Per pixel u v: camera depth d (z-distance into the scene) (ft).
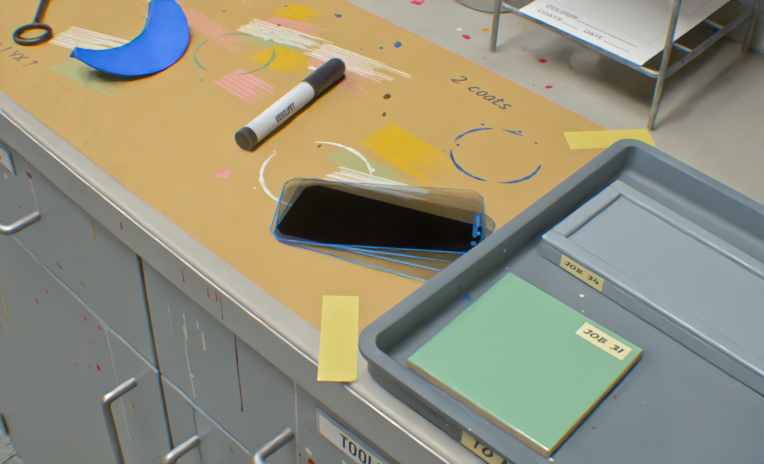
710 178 2.473
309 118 2.762
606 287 2.242
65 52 2.991
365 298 2.243
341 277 2.291
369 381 2.062
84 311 3.124
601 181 2.537
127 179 2.529
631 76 3.011
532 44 3.125
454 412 1.883
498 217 2.474
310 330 2.165
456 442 1.950
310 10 3.227
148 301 2.706
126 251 2.657
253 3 3.252
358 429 2.108
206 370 2.641
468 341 2.105
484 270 2.260
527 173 2.614
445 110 2.818
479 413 1.984
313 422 2.341
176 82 2.878
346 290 2.259
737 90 2.987
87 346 3.265
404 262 2.323
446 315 2.193
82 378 3.476
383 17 3.213
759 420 1.989
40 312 3.479
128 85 2.859
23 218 2.998
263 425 2.548
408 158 2.641
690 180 2.487
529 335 2.124
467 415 1.879
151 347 2.849
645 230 2.370
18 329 3.798
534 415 1.958
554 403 1.983
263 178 2.552
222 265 2.307
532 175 2.607
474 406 1.984
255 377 2.447
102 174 2.544
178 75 2.907
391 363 1.972
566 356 2.081
